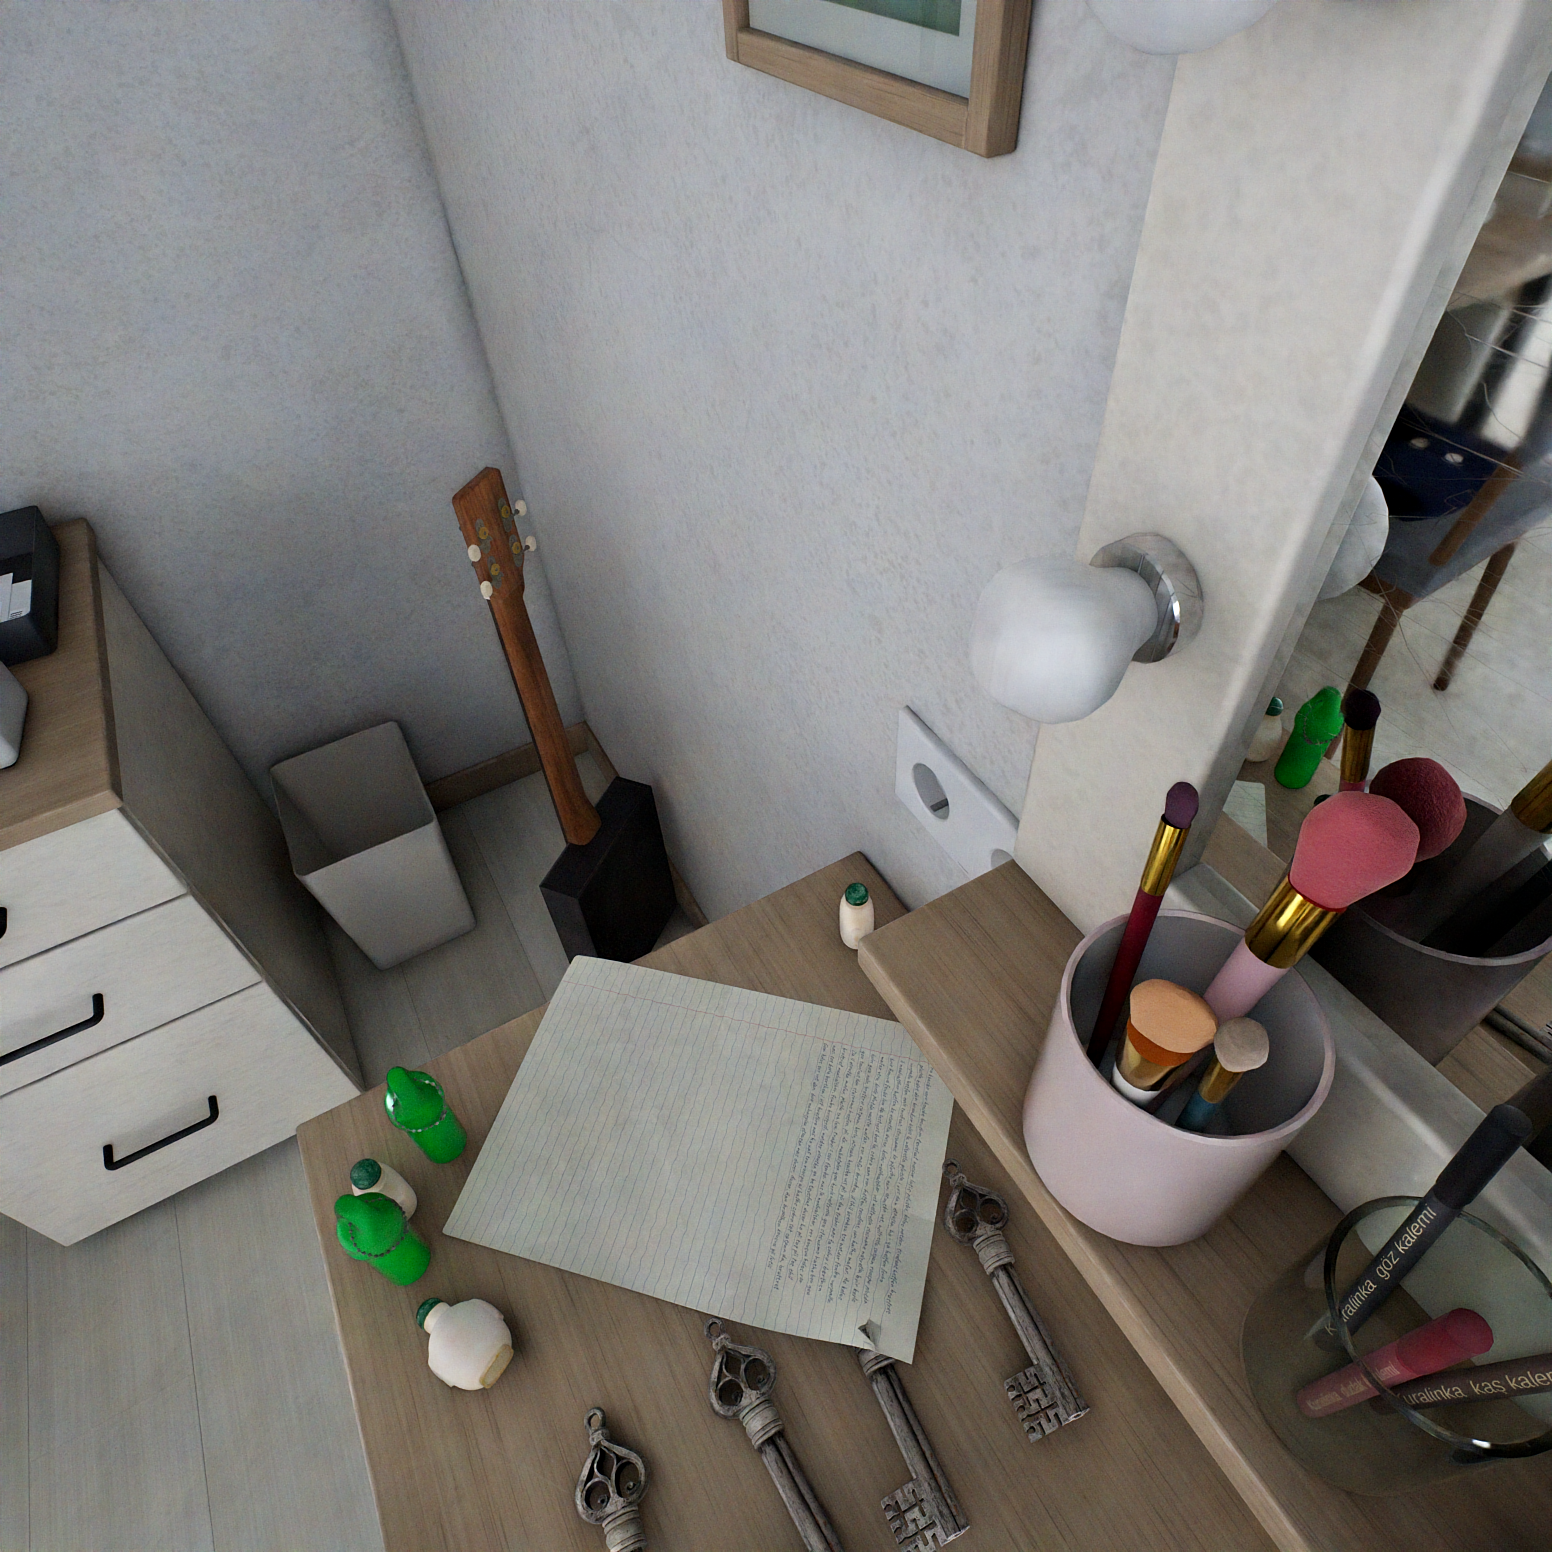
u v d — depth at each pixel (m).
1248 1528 0.487
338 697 1.608
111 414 1.201
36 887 0.952
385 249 1.235
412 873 1.496
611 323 0.835
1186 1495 0.497
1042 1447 0.514
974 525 0.474
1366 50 0.203
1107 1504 0.496
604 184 0.725
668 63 0.565
